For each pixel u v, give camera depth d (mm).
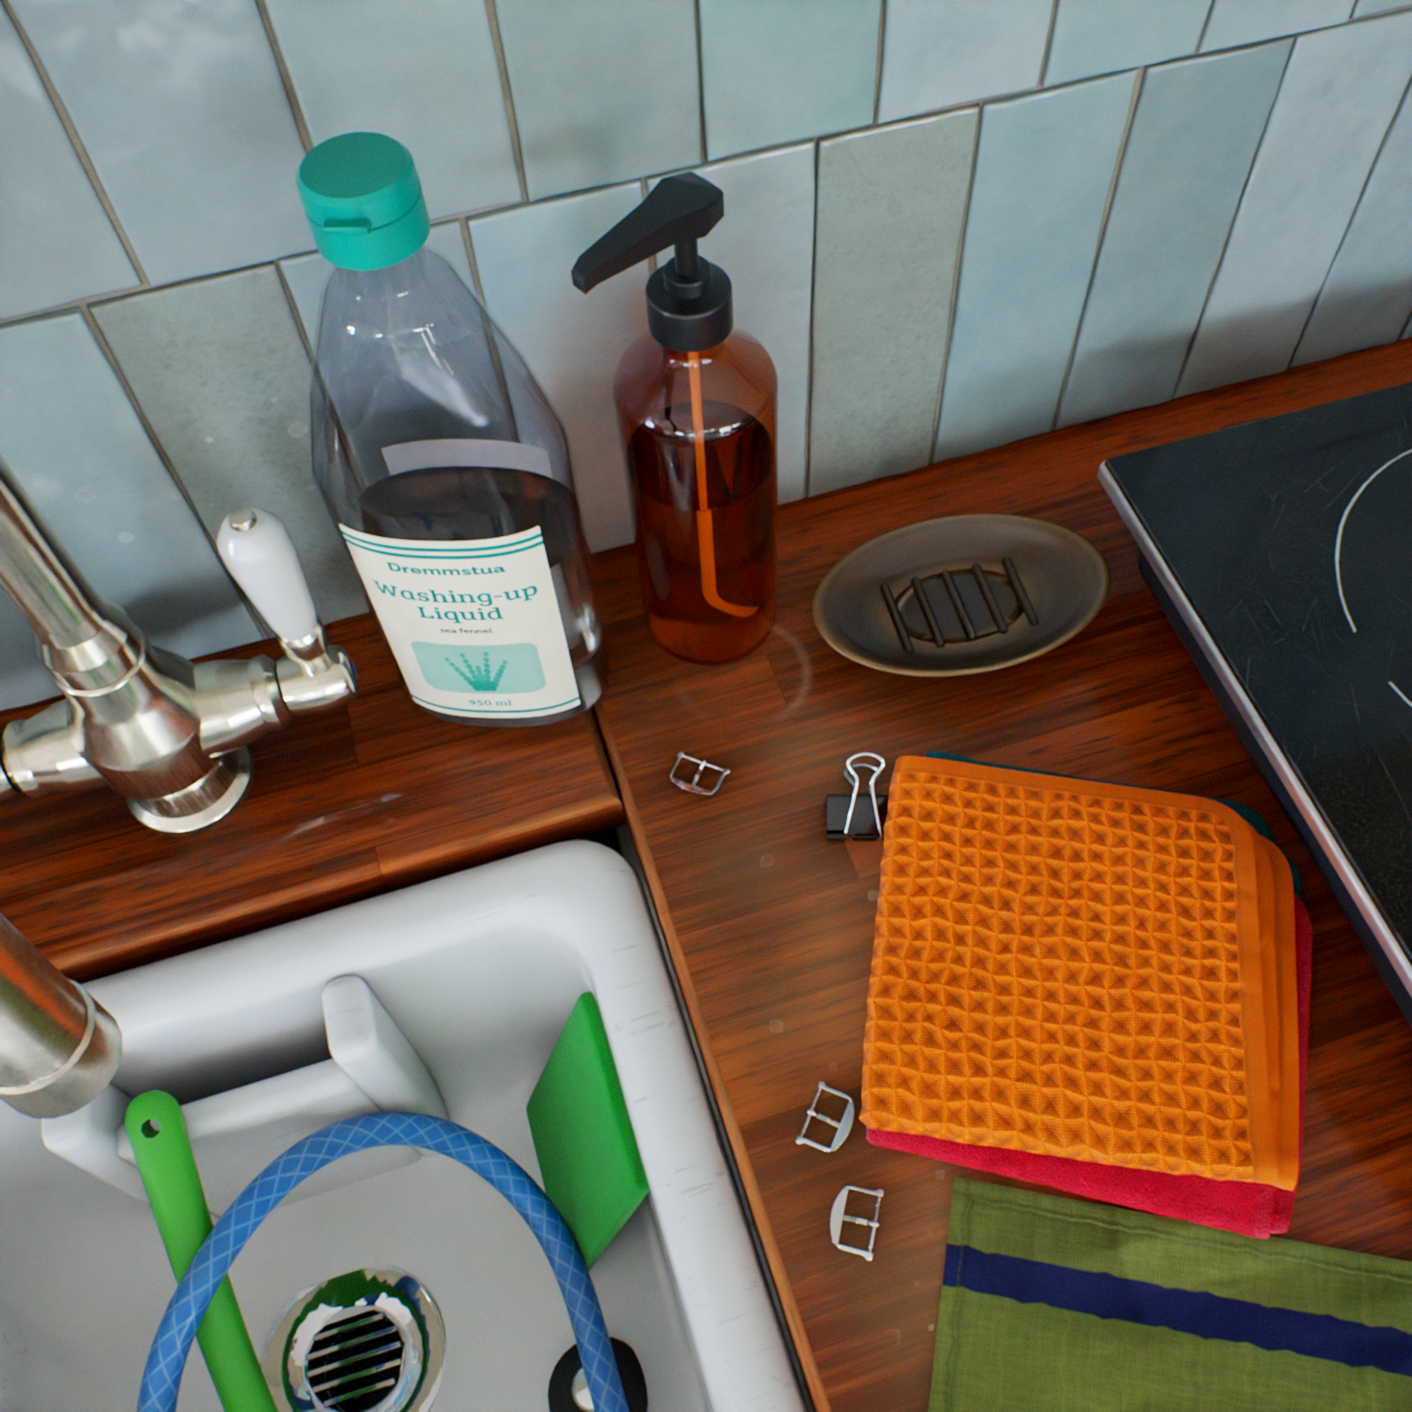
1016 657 591
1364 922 518
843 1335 471
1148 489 590
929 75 497
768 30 461
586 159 480
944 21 480
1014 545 634
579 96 459
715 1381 471
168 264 461
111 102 411
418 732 608
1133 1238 484
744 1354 472
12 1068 273
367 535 493
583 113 465
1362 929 521
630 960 551
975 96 511
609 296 532
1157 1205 482
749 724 606
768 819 580
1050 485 678
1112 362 664
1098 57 513
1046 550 631
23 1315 632
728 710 611
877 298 579
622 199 498
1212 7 512
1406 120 591
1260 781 585
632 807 586
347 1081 566
